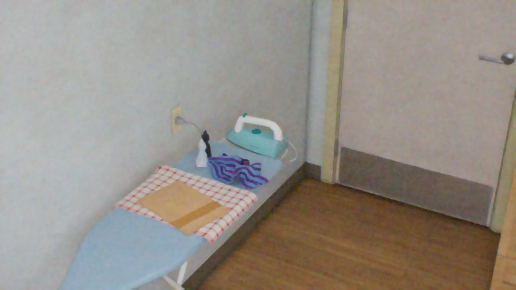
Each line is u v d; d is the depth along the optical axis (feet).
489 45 12.215
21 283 8.347
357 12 13.124
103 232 8.540
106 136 9.061
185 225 8.630
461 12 12.212
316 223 13.762
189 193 9.230
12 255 8.105
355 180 14.660
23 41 7.478
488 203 13.440
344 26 13.307
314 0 13.431
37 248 8.442
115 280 7.800
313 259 12.825
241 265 12.663
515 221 11.096
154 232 8.549
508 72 12.250
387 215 14.011
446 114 13.111
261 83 12.437
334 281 12.319
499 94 12.483
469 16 12.175
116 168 9.405
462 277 12.440
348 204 14.323
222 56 11.070
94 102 8.700
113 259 8.108
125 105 9.247
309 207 14.221
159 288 11.107
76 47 8.194
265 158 10.048
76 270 7.938
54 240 8.673
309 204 14.311
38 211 8.303
